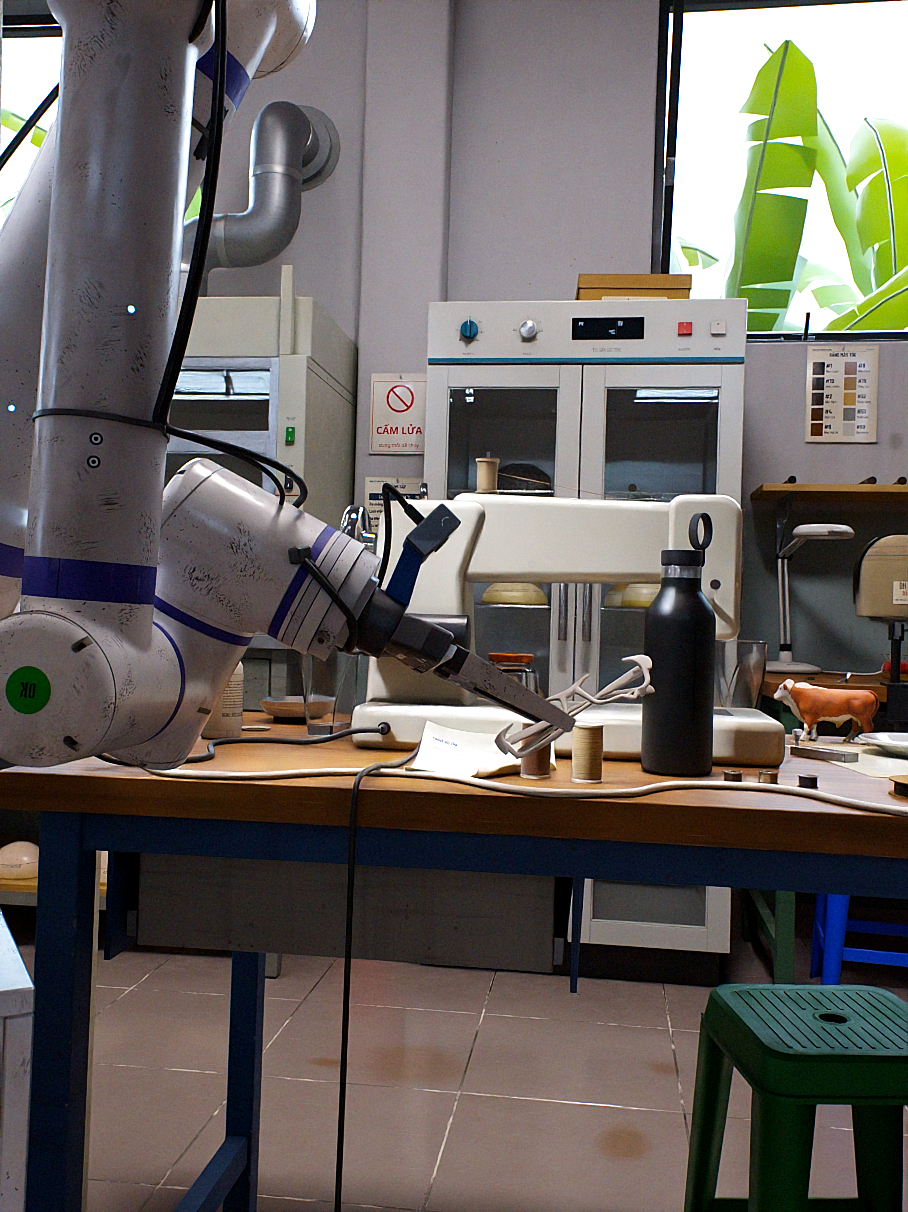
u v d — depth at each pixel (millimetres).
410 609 1294
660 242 3455
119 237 722
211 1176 1490
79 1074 1060
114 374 723
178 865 1101
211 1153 1880
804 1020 1345
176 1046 2327
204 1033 2400
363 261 3333
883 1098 1229
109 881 1090
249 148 3508
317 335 2929
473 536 1288
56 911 1044
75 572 719
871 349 3247
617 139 3357
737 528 1251
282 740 1288
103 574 724
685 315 2764
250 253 3225
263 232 3199
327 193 3473
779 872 963
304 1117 2019
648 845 978
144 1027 2427
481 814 967
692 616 1108
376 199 3329
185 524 830
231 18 863
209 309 2907
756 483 3291
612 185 3357
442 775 1035
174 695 795
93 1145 1900
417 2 3320
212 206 735
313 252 3477
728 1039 1356
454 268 3418
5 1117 664
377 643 868
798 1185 1223
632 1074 2248
